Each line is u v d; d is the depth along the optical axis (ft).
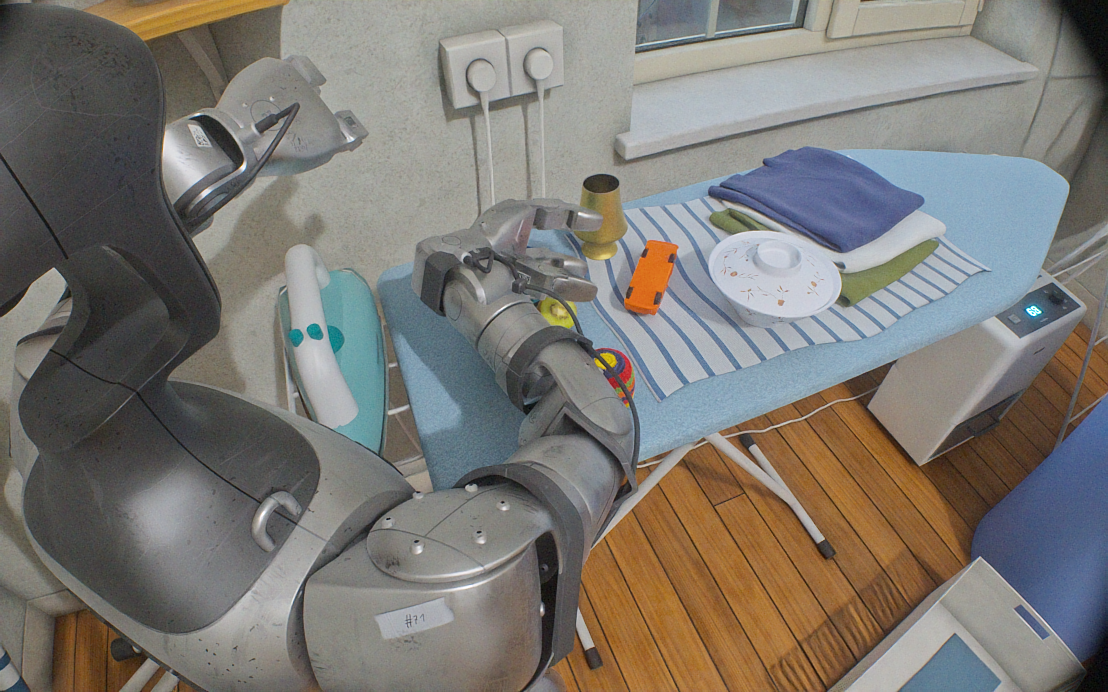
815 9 3.487
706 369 1.885
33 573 3.742
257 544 0.686
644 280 2.048
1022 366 3.811
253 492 0.721
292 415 0.921
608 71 2.746
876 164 2.714
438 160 2.762
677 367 1.900
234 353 3.114
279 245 2.764
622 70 2.768
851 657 3.734
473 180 2.910
